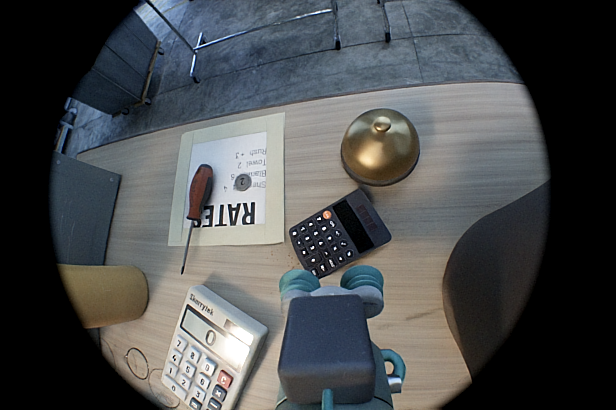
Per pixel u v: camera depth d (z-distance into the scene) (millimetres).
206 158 312
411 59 1238
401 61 1254
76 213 286
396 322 203
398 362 99
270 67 1526
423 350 190
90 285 217
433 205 217
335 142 263
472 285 112
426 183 224
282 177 270
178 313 272
